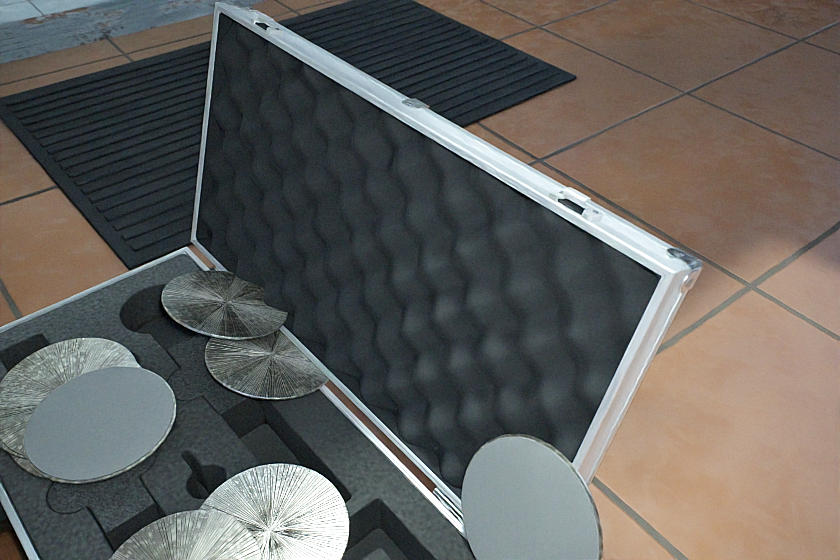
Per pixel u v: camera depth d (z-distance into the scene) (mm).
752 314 712
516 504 430
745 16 1274
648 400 629
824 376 653
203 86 1037
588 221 370
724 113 1014
